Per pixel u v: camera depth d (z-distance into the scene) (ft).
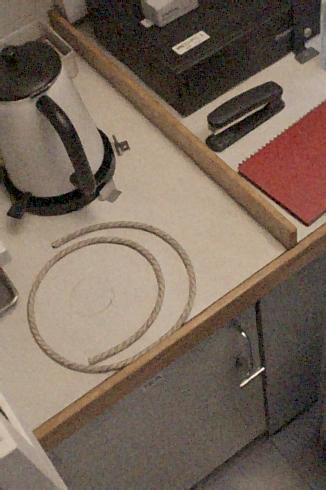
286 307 3.649
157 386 3.332
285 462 4.999
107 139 3.619
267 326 3.660
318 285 3.719
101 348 3.009
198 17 3.698
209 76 3.612
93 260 3.283
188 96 3.616
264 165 3.408
